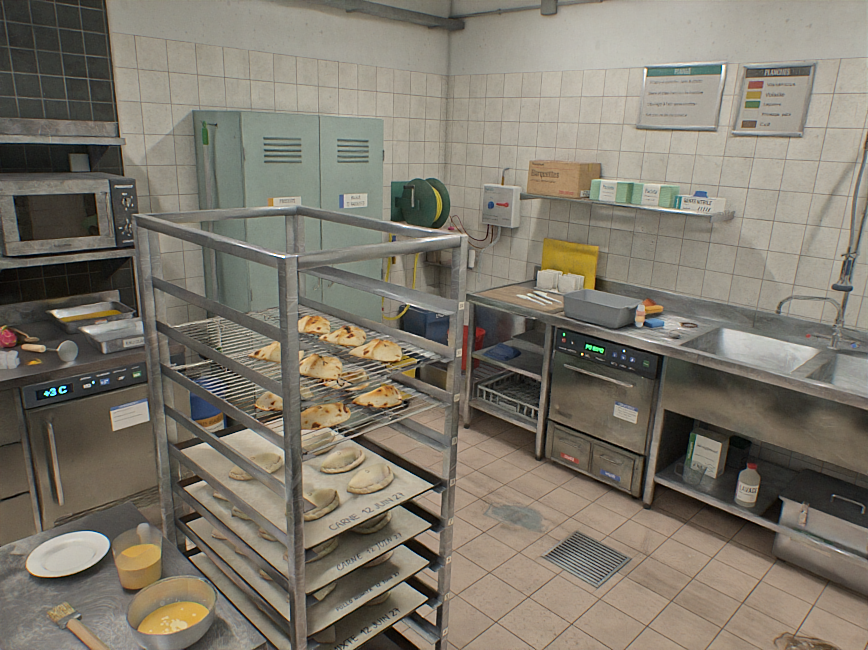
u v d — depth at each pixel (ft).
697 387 10.012
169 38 10.649
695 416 10.123
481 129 14.820
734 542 10.278
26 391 8.093
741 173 11.081
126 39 10.202
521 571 9.388
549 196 12.727
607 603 8.821
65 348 8.499
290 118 10.729
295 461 3.931
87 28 9.793
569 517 10.769
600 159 12.873
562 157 13.470
